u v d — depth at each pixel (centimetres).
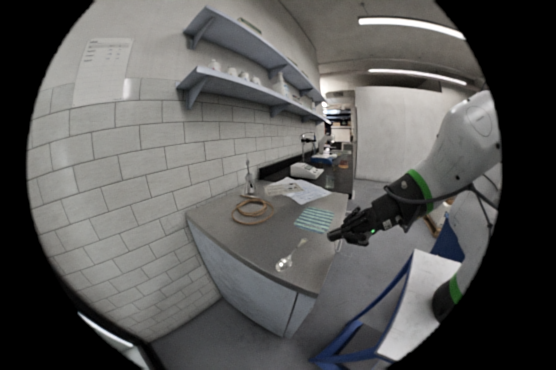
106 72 19.2
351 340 19.9
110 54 17.2
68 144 12.9
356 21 106.7
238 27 44.0
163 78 39.8
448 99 104.5
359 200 214.4
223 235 39.1
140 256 35.1
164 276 42.5
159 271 41.0
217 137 68.2
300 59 152.6
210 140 65.0
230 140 75.6
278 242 35.7
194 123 56.5
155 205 44.1
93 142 22.0
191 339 31.1
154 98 39.2
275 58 78.5
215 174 69.5
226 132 72.6
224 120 70.5
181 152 53.1
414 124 198.7
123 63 23.5
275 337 40.7
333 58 249.1
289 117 132.4
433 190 11.3
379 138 270.1
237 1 54.3
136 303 24.5
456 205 11.1
